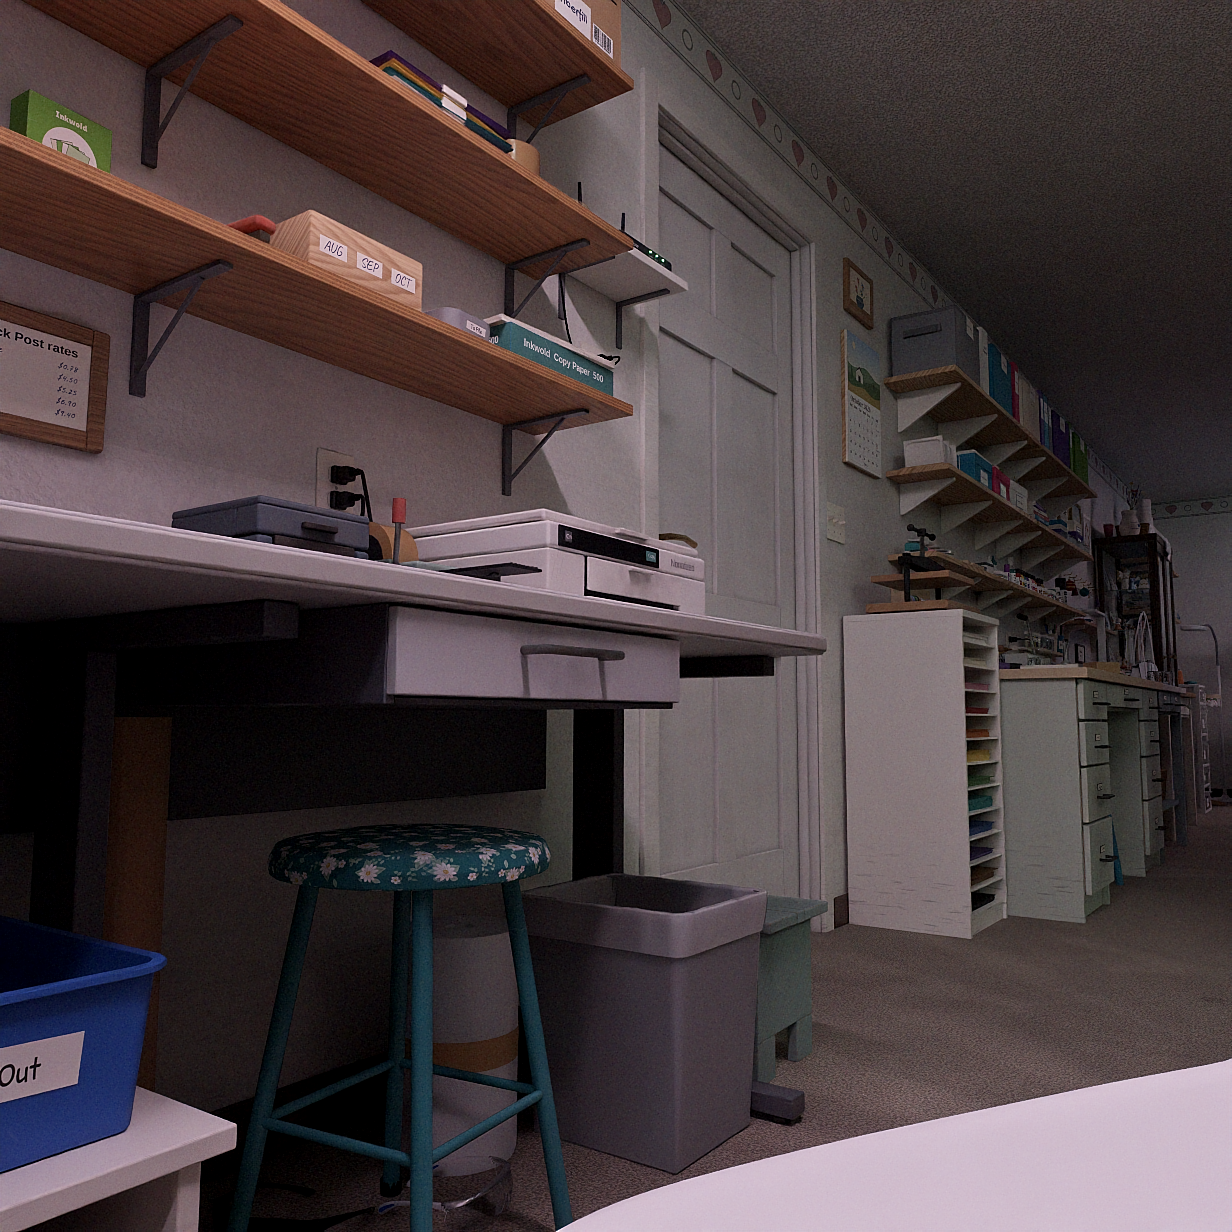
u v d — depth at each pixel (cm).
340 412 158.8
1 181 103.9
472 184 163.9
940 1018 206.7
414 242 173.9
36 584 77.9
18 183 104.3
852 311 331.2
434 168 159.1
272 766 136.5
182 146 139.1
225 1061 136.7
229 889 138.6
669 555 163.4
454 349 150.8
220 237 116.2
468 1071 123.5
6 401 117.4
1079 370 516.8
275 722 137.3
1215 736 789.7
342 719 146.5
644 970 138.5
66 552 64.4
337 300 133.3
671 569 163.6
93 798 102.4
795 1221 29.6
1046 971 245.7
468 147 153.3
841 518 316.8
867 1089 166.8
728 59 272.7
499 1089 138.5
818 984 232.9
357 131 149.2
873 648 305.1
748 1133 148.9
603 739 176.9
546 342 165.0
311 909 112.3
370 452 163.3
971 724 321.9
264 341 148.1
